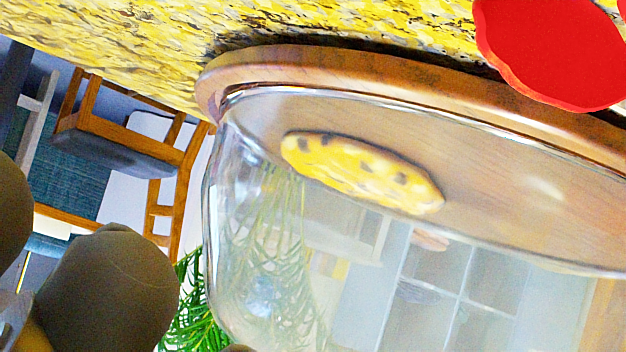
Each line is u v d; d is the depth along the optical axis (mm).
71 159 4415
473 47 269
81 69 3036
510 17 204
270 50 300
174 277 102
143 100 3184
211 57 361
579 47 215
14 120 4230
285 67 293
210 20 314
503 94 275
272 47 301
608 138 282
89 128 2741
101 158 2915
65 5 343
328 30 290
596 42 216
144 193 4298
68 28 377
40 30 393
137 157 2840
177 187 2957
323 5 269
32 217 87
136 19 337
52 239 4372
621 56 220
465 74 276
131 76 435
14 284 7077
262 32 311
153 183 3239
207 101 364
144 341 100
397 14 260
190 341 2533
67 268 95
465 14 246
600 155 284
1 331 96
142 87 452
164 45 363
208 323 2549
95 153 2828
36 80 4351
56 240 4385
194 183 4262
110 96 4240
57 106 4934
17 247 85
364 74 279
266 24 302
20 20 385
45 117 3976
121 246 97
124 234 99
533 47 208
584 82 216
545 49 210
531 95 210
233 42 332
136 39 365
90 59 423
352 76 281
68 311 94
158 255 100
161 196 4283
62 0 338
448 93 274
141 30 350
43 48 426
